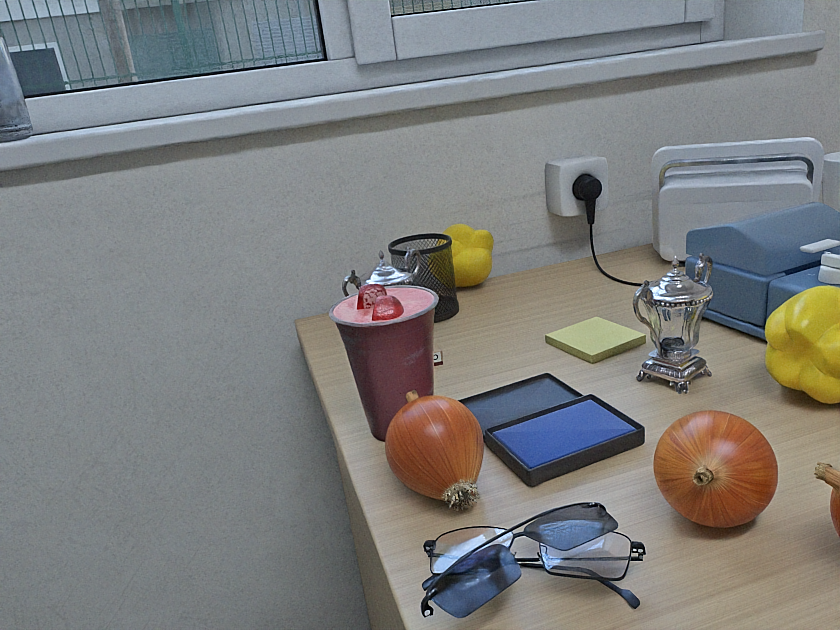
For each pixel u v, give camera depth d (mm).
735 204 865
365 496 518
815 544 413
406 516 488
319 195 916
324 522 1082
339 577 1124
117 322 891
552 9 1083
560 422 557
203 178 866
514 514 475
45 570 970
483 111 946
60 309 865
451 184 966
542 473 501
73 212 834
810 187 823
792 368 552
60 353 882
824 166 998
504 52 1104
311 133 887
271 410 994
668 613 378
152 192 853
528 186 1002
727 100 1054
